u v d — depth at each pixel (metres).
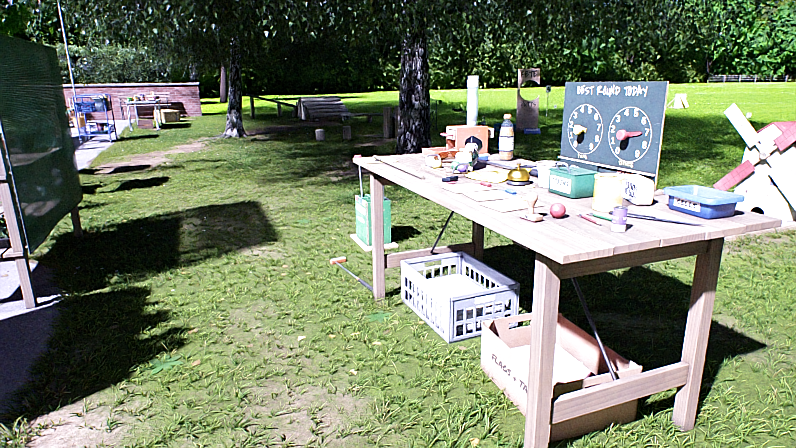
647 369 1.972
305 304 2.589
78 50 16.037
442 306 2.186
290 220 4.164
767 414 1.701
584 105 1.874
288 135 10.783
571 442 1.583
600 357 1.808
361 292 2.727
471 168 2.126
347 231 3.837
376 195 2.460
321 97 15.225
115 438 1.629
